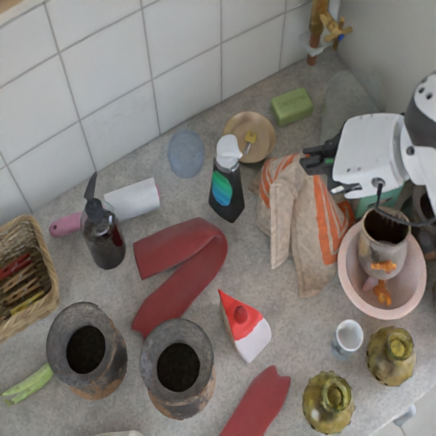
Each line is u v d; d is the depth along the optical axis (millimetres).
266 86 1132
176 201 1055
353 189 770
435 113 512
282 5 981
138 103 989
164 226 1040
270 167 940
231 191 962
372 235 970
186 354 949
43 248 945
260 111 1112
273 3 964
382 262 896
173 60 950
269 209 966
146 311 964
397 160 702
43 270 1015
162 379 942
